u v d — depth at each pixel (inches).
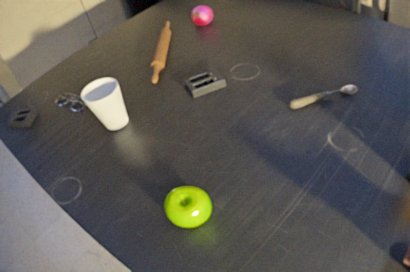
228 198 24.56
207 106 32.15
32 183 75.21
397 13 62.84
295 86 32.27
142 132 31.04
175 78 36.26
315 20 41.28
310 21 41.22
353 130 27.12
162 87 35.48
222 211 23.84
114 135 31.38
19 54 66.35
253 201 24.02
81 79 39.78
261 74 34.41
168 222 23.83
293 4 45.55
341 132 27.20
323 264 19.50
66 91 38.51
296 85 32.35
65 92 38.39
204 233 22.75
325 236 20.95
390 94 29.43
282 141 27.61
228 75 35.13
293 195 23.79
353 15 41.32
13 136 34.23
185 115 31.74
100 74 39.71
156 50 38.59
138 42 43.87
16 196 72.83
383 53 34.23
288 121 29.10
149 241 22.86
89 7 75.26
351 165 24.68
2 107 39.27
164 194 25.70
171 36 43.43
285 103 30.77
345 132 27.13
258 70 34.98
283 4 45.91
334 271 18.96
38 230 64.81
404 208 21.00
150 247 22.49
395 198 21.77
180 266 21.12
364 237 20.21
